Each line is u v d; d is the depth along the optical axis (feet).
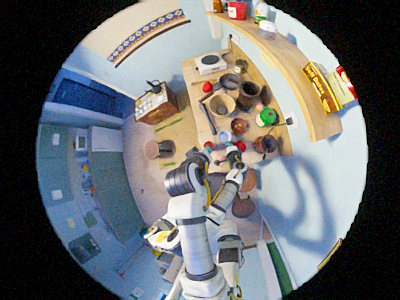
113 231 3.025
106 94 5.256
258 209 3.840
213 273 0.201
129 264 2.433
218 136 1.857
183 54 2.375
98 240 2.110
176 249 0.472
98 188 3.272
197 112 2.129
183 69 2.181
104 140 4.240
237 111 1.914
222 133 1.951
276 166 1.969
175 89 4.605
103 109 5.288
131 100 5.798
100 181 3.547
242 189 3.158
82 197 2.577
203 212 0.406
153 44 1.506
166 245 0.522
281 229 1.522
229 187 0.884
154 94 3.479
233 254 0.724
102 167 3.920
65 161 1.615
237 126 1.921
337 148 0.305
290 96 0.873
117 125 5.787
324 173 0.522
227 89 1.877
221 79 1.890
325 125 0.291
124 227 3.859
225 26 0.961
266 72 1.110
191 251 0.276
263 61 0.980
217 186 3.628
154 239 0.785
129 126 5.797
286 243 1.080
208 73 2.017
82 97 2.763
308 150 0.825
